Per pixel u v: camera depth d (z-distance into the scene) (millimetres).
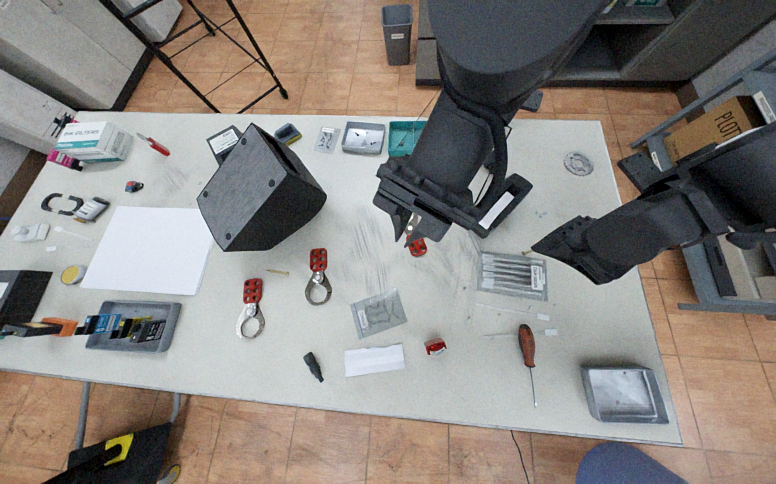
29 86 1334
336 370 411
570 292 434
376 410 389
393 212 152
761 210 174
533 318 423
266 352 426
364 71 1743
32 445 1072
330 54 1820
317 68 1778
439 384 397
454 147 143
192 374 420
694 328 1096
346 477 982
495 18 69
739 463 932
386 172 150
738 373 1030
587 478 902
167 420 1081
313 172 546
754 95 912
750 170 170
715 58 1342
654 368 389
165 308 457
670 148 1254
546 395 384
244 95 1725
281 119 603
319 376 399
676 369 1047
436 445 1003
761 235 159
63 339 451
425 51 1379
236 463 1016
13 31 1205
